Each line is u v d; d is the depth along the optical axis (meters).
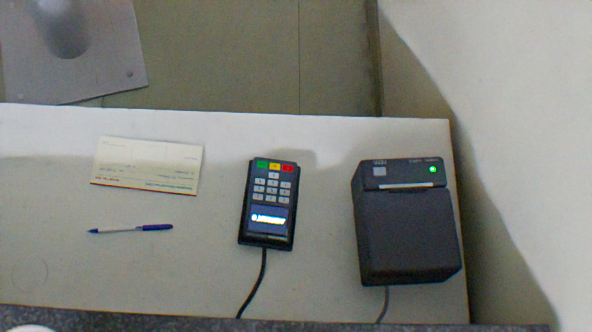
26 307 0.828
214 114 1.299
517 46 1.010
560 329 0.812
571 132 0.821
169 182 1.225
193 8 2.312
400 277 1.059
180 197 1.218
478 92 1.180
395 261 1.034
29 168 1.251
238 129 1.283
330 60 2.199
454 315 1.100
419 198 1.084
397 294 1.121
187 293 1.132
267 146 1.264
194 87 2.162
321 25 2.266
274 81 2.165
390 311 1.108
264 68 2.190
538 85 0.928
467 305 1.108
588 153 0.775
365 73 2.172
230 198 1.215
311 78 2.168
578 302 0.772
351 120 1.286
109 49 2.224
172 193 1.219
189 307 1.120
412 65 1.681
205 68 2.195
